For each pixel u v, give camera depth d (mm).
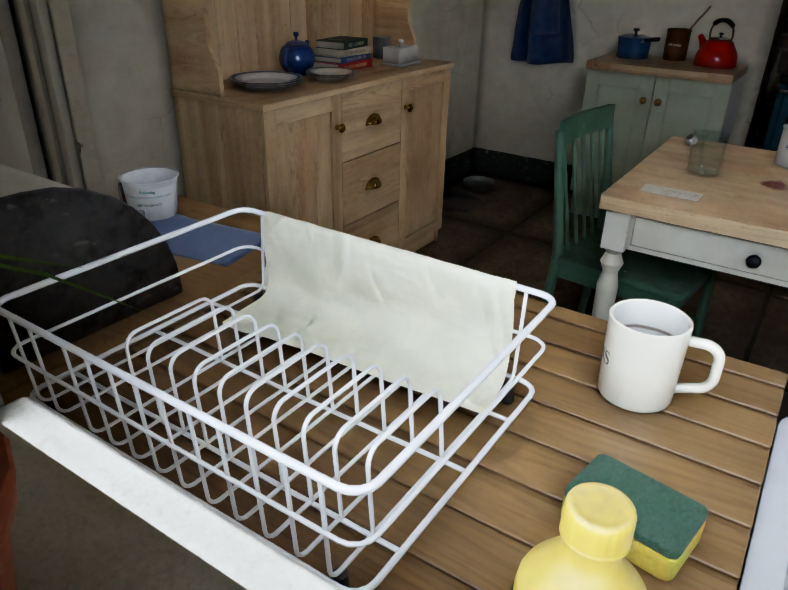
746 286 3022
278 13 2596
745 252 1629
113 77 2112
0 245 660
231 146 2245
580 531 282
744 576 506
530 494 570
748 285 3026
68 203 709
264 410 660
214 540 300
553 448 621
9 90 2006
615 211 1733
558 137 1997
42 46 1911
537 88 4020
